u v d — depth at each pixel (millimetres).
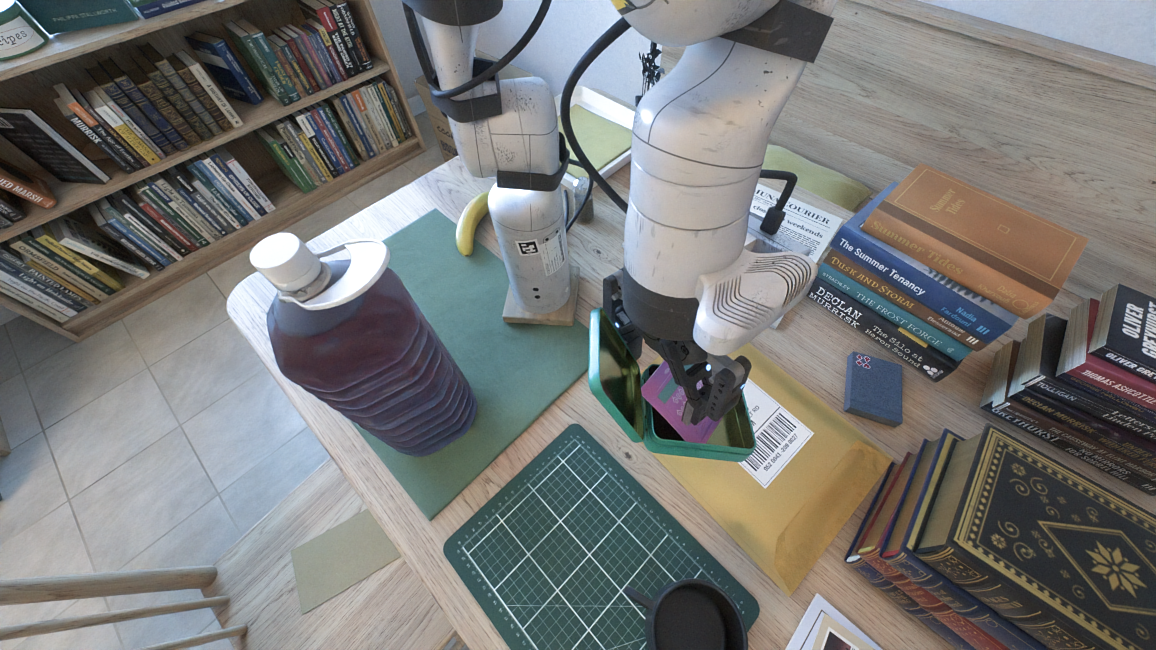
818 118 1260
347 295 295
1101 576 339
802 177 1163
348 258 763
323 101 1739
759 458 536
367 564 762
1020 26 909
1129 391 465
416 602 732
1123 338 463
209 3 1323
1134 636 318
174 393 1443
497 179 454
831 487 521
